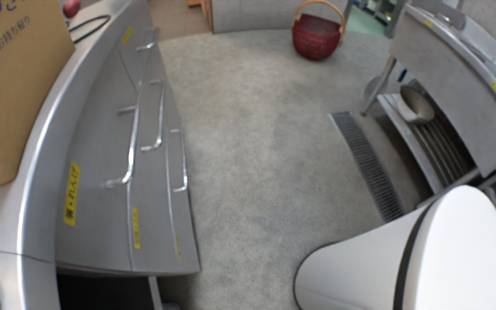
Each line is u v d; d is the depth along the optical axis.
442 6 0.562
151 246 0.318
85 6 0.817
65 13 0.311
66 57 0.163
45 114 0.117
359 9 2.949
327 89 1.368
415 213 0.272
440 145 0.950
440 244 0.167
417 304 0.136
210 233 0.819
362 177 0.996
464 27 0.636
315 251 0.774
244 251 0.786
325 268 0.479
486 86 0.368
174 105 0.855
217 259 0.760
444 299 0.124
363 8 3.077
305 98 1.296
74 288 0.266
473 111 0.459
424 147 0.917
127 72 0.349
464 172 0.835
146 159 0.409
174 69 1.435
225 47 1.627
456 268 0.142
